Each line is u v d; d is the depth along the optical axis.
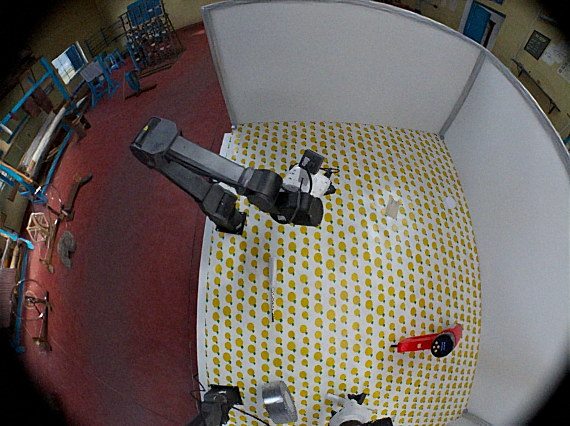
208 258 0.656
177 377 1.099
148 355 1.153
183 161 0.364
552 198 0.236
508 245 0.444
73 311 1.172
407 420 0.363
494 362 0.321
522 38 0.833
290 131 0.869
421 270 0.620
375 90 0.716
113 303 1.319
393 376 0.470
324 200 0.734
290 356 0.524
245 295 0.605
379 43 0.525
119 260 1.506
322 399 0.452
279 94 0.760
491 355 0.357
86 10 1.607
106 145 2.181
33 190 1.404
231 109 0.796
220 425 0.214
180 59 3.096
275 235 0.685
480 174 0.616
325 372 0.497
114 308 1.299
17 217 1.385
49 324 0.957
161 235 1.621
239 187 0.384
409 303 0.576
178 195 1.782
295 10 0.442
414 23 0.415
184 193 1.789
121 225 1.657
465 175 0.720
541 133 0.249
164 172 0.435
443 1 2.095
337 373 0.494
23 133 1.339
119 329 1.215
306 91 0.746
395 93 0.714
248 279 0.626
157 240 1.601
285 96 0.769
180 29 4.347
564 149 0.163
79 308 1.211
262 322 0.570
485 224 0.589
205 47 3.235
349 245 0.667
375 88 0.707
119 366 1.026
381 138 0.855
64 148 2.400
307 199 0.405
